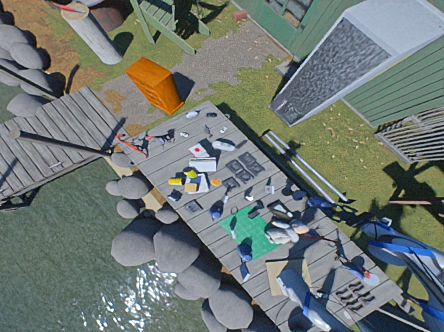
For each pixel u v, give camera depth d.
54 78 1.478
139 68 1.028
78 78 1.521
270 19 1.470
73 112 1.459
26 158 1.396
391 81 1.128
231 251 0.788
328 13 1.131
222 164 0.848
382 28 0.605
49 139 0.919
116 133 1.427
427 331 0.754
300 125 1.445
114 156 1.298
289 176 1.376
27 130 1.434
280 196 0.821
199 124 0.881
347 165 1.389
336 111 1.464
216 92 1.495
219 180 0.829
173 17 1.244
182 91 1.498
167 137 0.871
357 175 1.375
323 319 0.513
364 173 1.378
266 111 1.466
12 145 1.413
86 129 1.433
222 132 0.862
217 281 1.120
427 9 0.618
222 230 0.798
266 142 1.422
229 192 0.826
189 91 1.497
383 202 1.341
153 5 1.270
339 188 1.359
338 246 0.785
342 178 1.372
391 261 0.407
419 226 1.311
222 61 1.543
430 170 1.379
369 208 1.334
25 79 1.223
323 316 0.517
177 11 1.233
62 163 1.388
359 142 1.419
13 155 1.401
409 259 0.349
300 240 0.790
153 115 1.463
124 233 1.296
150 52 1.562
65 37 1.589
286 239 0.705
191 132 0.875
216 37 1.582
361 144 1.416
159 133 0.875
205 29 1.528
